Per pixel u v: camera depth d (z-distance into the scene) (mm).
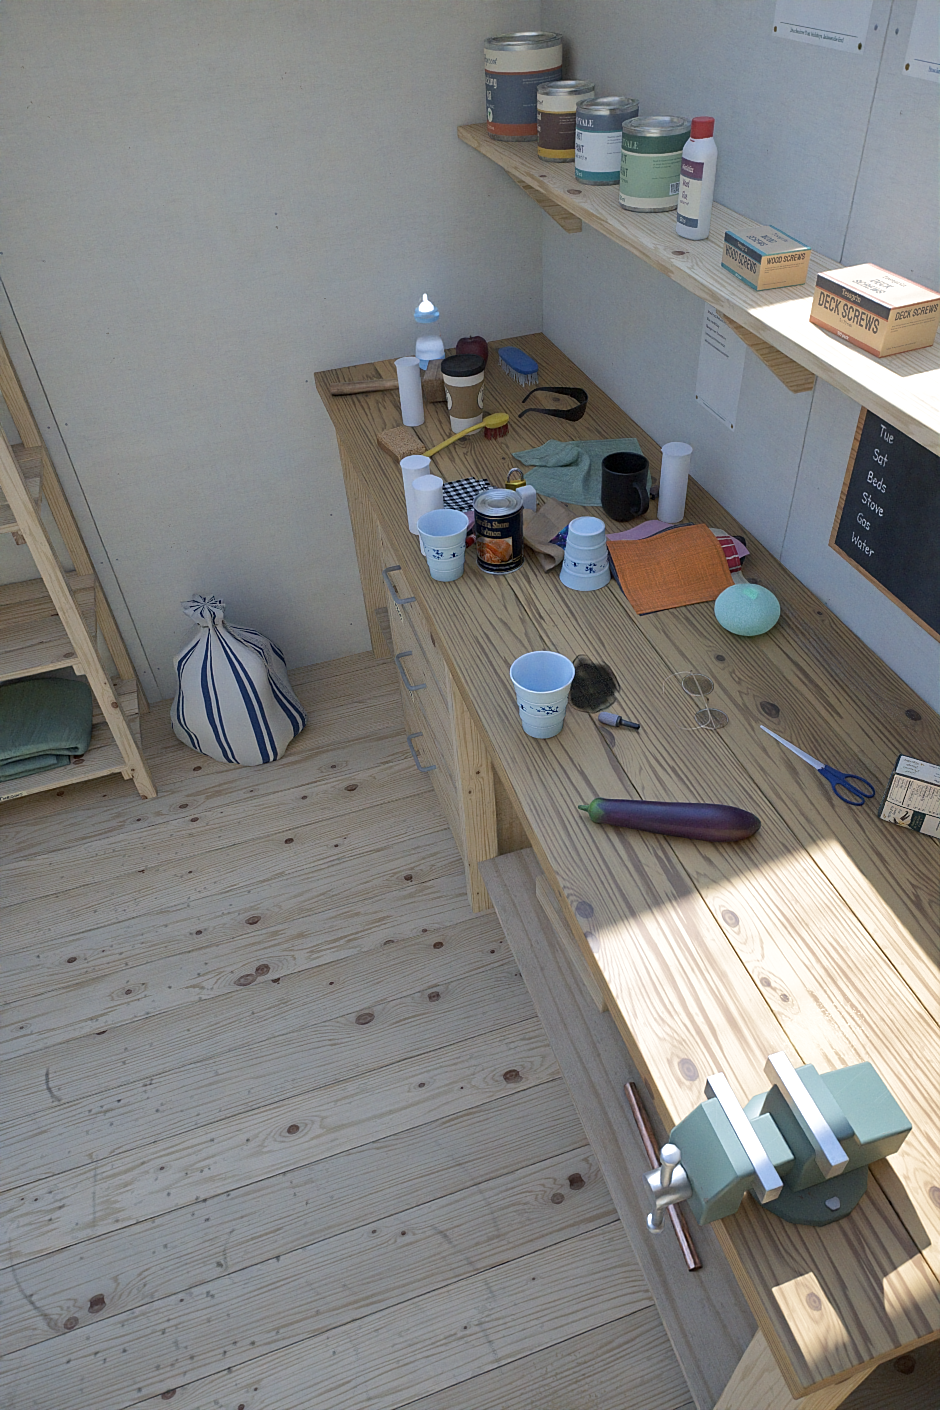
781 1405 895
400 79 1951
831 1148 759
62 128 1828
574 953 1808
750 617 1399
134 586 2512
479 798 1899
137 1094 1880
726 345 1585
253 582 2618
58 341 2070
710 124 1274
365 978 2049
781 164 1330
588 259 2032
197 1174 1758
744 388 1566
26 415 2107
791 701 1328
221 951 2120
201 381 2221
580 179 1626
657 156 1420
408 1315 1569
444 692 1772
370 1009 1992
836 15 1157
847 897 1079
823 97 1216
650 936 1054
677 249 1338
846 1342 761
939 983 993
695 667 1394
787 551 1564
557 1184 1711
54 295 2009
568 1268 1609
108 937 2164
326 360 2281
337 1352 1536
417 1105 1834
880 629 1377
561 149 1729
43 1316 1597
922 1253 807
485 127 2010
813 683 1354
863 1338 763
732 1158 759
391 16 1876
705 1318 1384
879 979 1000
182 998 2036
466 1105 1828
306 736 2632
